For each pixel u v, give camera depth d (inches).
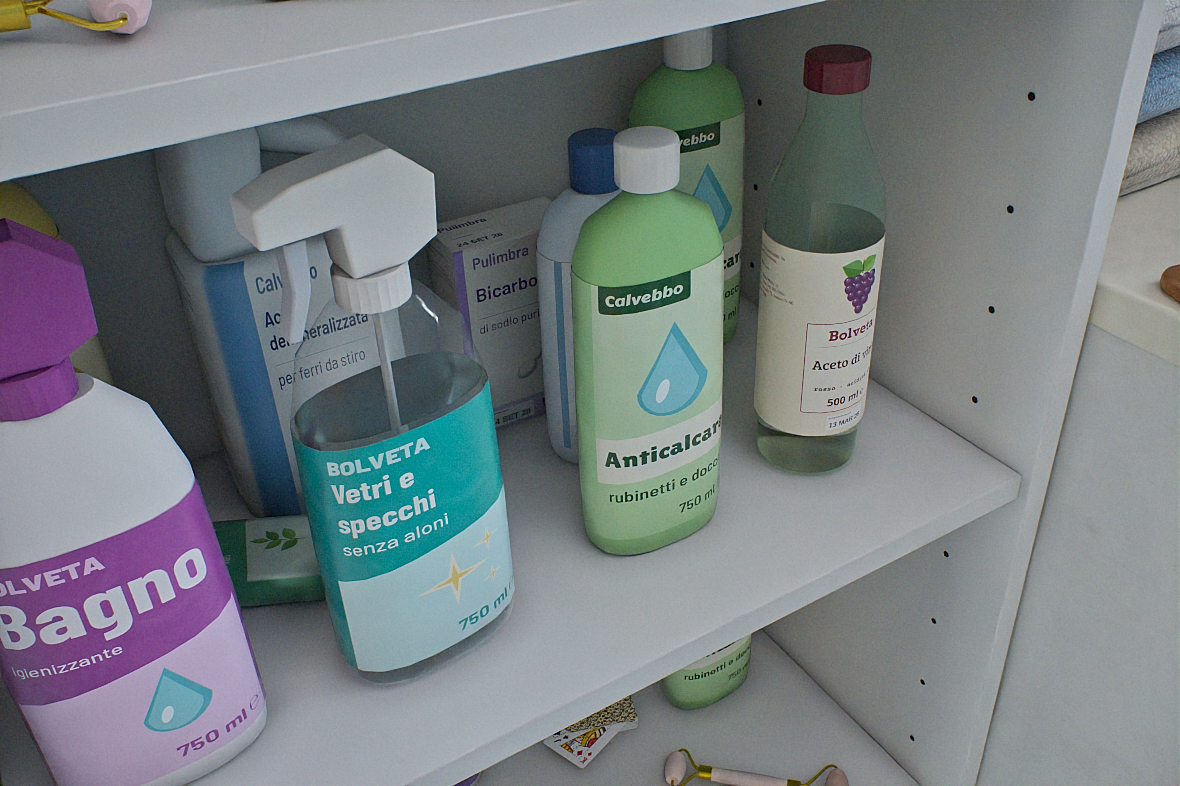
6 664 17.13
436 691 21.31
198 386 27.18
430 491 19.38
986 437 26.77
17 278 14.70
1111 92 20.96
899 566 31.46
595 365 21.49
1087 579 27.14
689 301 21.23
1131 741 27.59
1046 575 28.32
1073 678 28.66
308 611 23.28
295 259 16.77
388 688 21.43
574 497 26.09
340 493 18.61
